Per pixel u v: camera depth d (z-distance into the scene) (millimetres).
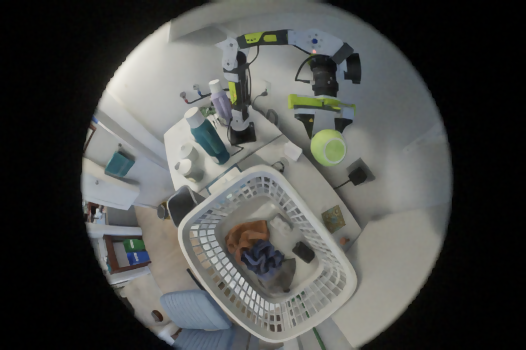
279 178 285
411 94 82
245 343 512
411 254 116
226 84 749
